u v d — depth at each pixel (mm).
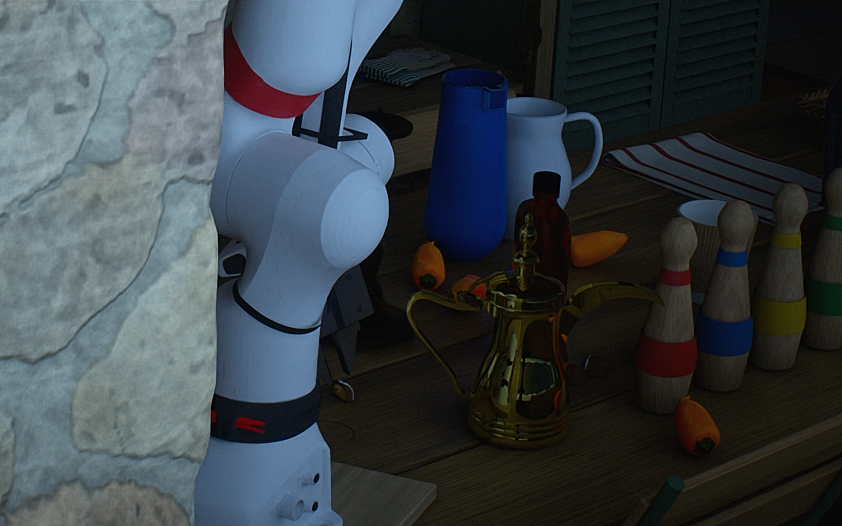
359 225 2095
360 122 2455
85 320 1332
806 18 7286
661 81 5937
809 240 3119
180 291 1370
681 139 3491
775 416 2560
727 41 6102
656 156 3428
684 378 2545
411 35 6010
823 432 2361
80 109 1293
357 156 2411
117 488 1376
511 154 3052
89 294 1325
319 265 2114
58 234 1305
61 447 1348
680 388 2548
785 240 2648
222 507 2147
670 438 2501
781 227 2650
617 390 2625
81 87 1291
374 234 2112
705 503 2289
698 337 2615
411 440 2483
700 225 2846
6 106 1264
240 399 2190
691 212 2926
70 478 1355
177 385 1384
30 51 1264
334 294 2527
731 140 3541
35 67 1270
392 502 2302
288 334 2173
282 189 2110
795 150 3502
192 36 1332
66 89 1285
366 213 2098
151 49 1323
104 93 1308
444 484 2382
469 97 2928
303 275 2129
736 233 2575
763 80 6621
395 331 2721
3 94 1262
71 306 1319
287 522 2200
